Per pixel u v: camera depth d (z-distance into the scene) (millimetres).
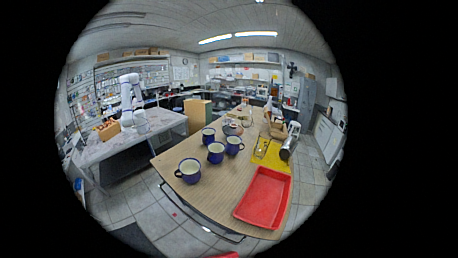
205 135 547
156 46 2311
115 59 1387
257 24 1023
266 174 317
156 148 1510
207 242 320
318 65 846
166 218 592
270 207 169
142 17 701
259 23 961
